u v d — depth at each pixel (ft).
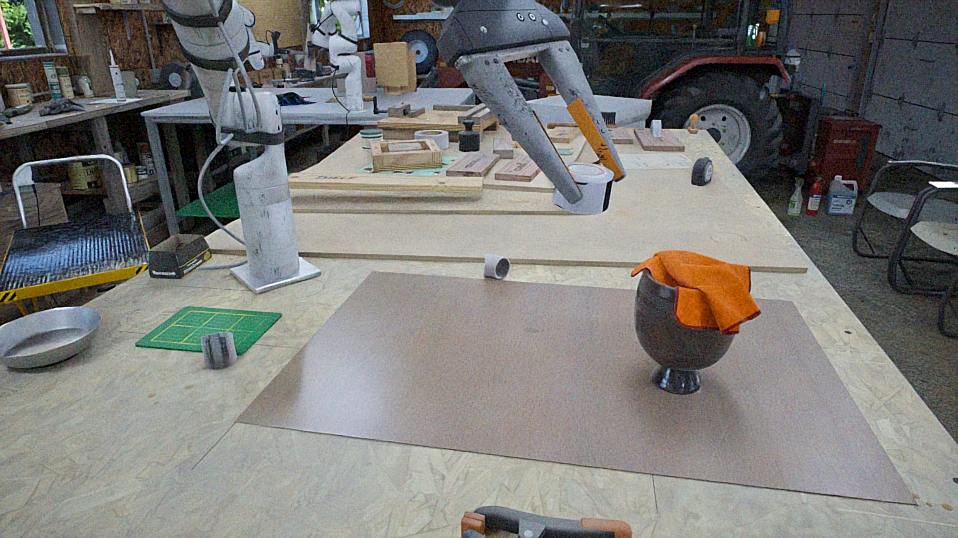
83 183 11.989
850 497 1.994
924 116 18.531
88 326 3.037
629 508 1.970
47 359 2.709
